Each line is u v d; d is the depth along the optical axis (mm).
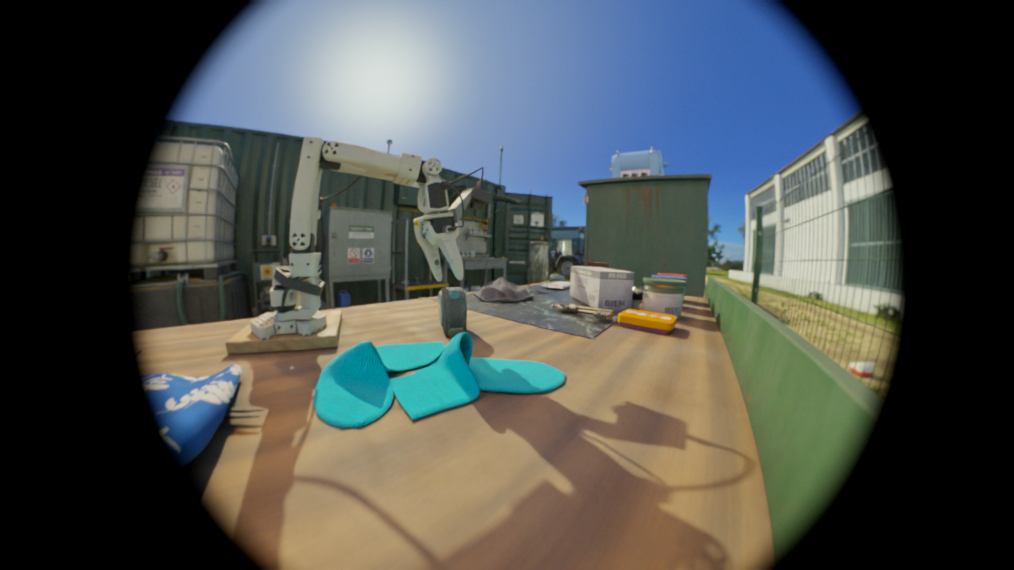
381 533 69
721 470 97
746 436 119
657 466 113
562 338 361
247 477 68
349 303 2927
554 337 365
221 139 1541
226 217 1491
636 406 181
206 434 66
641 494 95
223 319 1065
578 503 95
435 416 166
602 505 92
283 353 220
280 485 74
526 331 391
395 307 506
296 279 232
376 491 91
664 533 69
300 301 280
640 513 83
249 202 1999
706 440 126
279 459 89
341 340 290
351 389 178
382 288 3656
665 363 261
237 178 1708
